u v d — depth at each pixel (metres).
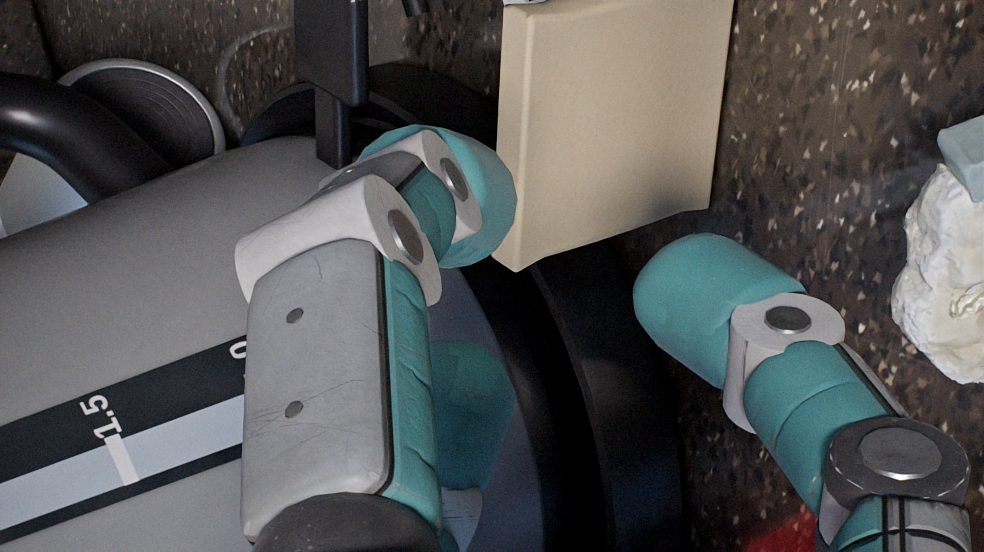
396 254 0.205
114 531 0.365
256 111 0.543
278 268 0.203
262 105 0.538
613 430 0.408
